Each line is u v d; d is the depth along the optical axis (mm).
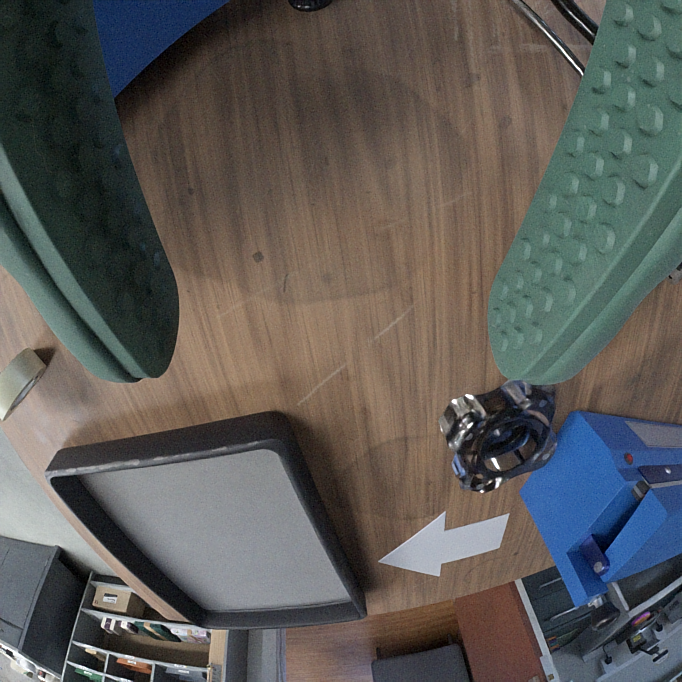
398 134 178
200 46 144
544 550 389
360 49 154
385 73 161
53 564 1566
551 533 253
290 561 325
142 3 80
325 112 170
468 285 220
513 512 333
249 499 279
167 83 151
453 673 2166
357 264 210
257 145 175
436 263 213
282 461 226
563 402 271
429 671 2234
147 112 157
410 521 319
